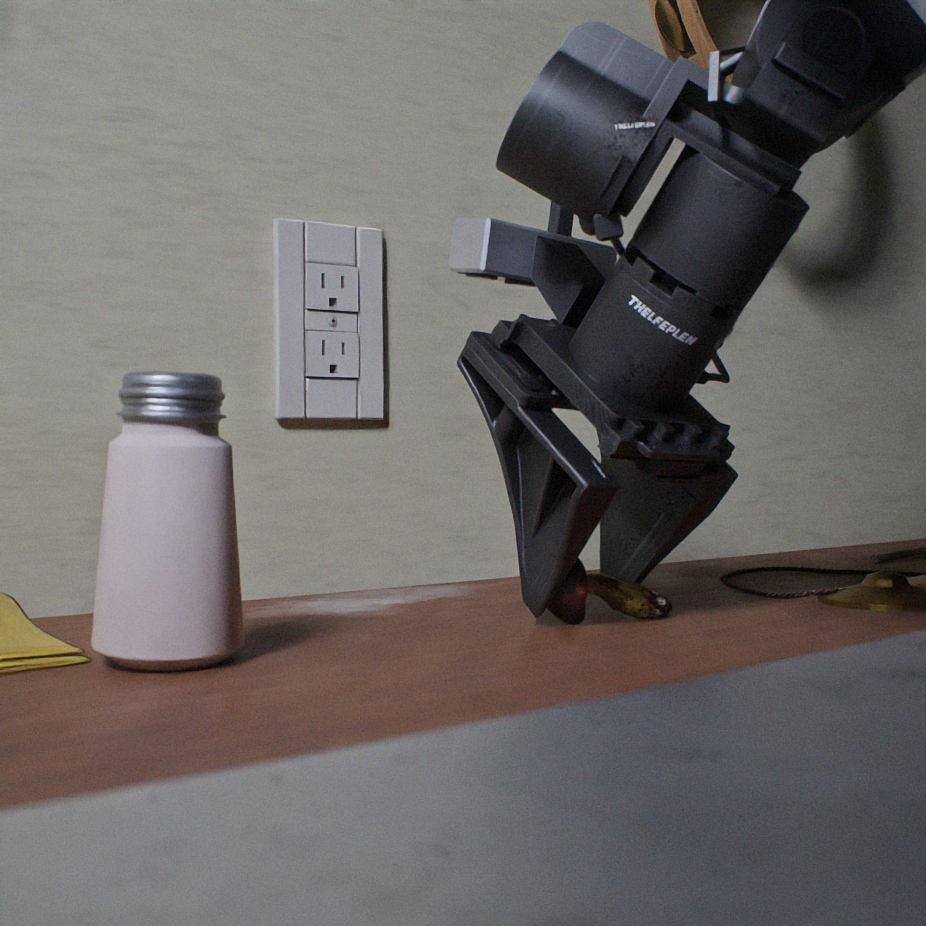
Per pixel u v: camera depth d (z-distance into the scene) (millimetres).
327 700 362
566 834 160
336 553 663
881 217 957
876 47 424
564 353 494
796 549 897
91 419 580
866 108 443
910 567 735
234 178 622
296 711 347
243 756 295
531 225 741
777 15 434
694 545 831
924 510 998
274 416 637
